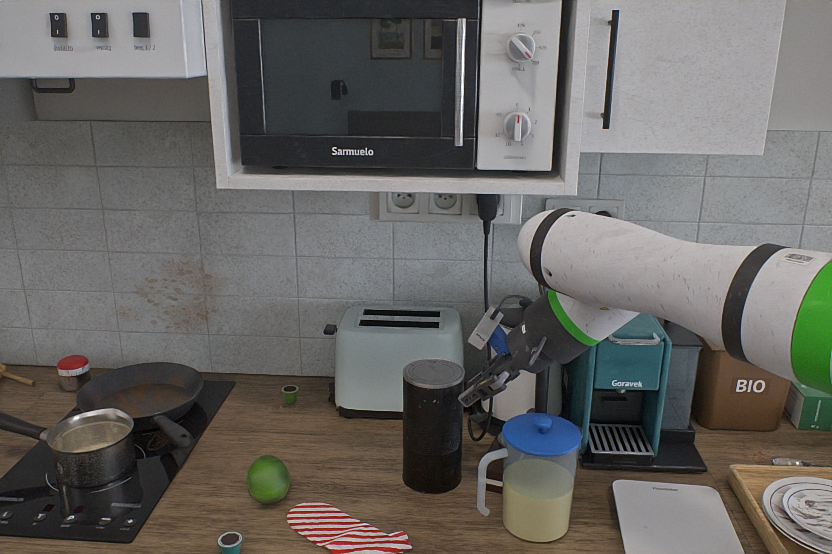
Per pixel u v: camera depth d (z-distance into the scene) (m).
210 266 1.510
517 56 0.953
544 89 0.986
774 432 1.366
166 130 1.425
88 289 1.546
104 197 1.478
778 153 1.360
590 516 1.125
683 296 0.721
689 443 1.299
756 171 1.374
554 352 1.013
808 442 1.332
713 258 0.708
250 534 1.080
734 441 1.335
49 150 1.454
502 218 1.214
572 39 0.970
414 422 1.148
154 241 1.501
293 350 1.559
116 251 1.516
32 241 1.519
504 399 1.332
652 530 1.066
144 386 1.509
